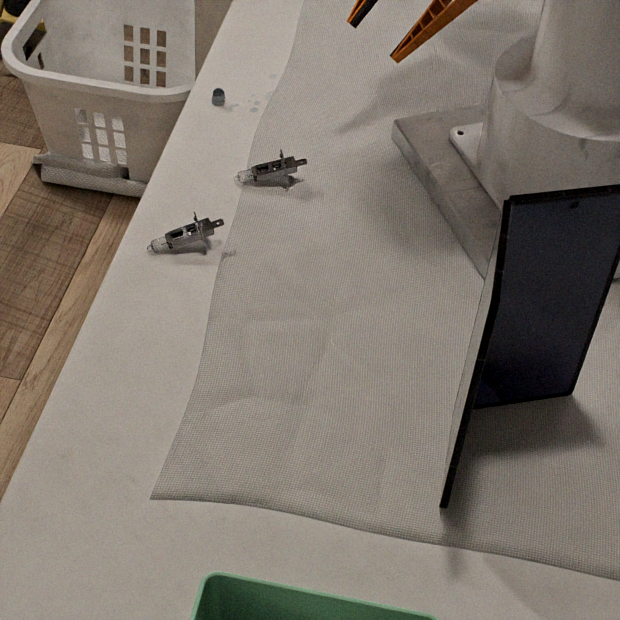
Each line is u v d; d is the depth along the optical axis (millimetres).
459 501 613
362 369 676
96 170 2135
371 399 660
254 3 960
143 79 2468
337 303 713
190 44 2240
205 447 626
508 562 590
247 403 650
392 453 633
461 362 686
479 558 590
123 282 714
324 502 606
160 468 616
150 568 572
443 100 878
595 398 673
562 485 625
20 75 1983
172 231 736
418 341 695
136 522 591
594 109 708
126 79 2463
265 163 788
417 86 889
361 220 771
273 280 723
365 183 800
